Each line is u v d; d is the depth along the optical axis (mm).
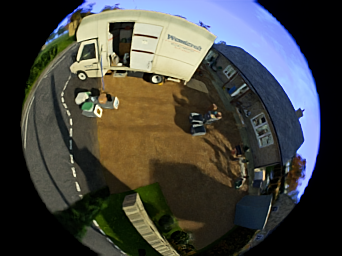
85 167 1683
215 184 2887
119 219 1288
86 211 390
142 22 1342
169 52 2559
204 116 3895
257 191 3436
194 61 2953
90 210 496
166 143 3042
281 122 2862
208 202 2427
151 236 845
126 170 2207
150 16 1185
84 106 1962
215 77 7870
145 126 3045
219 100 5742
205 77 6741
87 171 1661
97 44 1563
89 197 758
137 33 1632
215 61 8173
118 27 2019
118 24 1852
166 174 2557
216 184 2899
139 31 1579
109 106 2669
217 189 2795
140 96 3530
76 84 2533
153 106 3532
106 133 2441
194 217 1987
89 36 1033
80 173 1503
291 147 1888
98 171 1836
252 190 3328
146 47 2165
